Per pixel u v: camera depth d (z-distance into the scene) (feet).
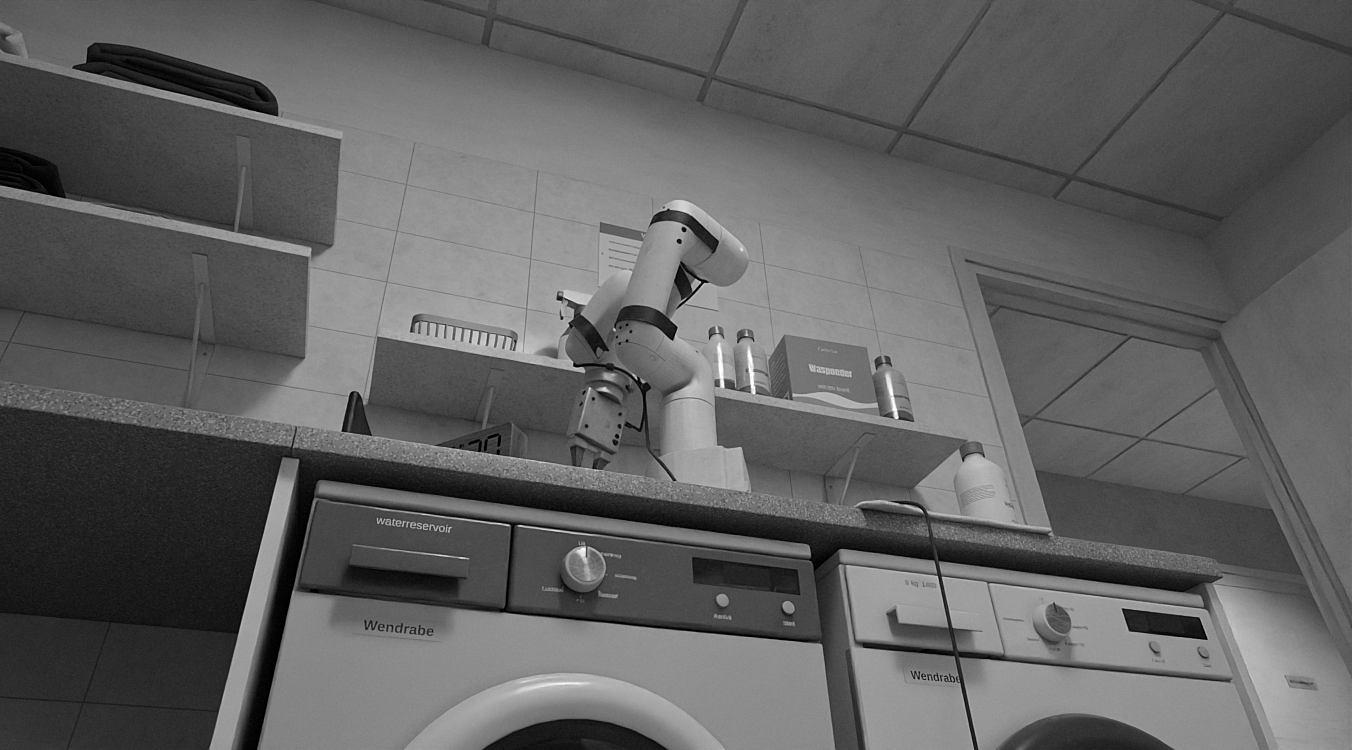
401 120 7.303
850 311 7.691
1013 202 9.528
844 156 9.005
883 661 3.593
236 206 5.780
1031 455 14.295
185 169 5.755
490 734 2.832
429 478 3.425
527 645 3.175
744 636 3.470
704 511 3.686
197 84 5.610
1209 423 13.632
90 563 3.990
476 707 2.866
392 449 3.352
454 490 3.504
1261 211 9.695
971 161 9.366
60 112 5.386
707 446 4.080
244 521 3.687
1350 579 7.666
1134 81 8.595
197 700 4.499
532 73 8.174
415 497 3.348
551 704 2.936
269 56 7.236
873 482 6.686
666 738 3.001
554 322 6.596
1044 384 12.695
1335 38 8.265
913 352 7.654
